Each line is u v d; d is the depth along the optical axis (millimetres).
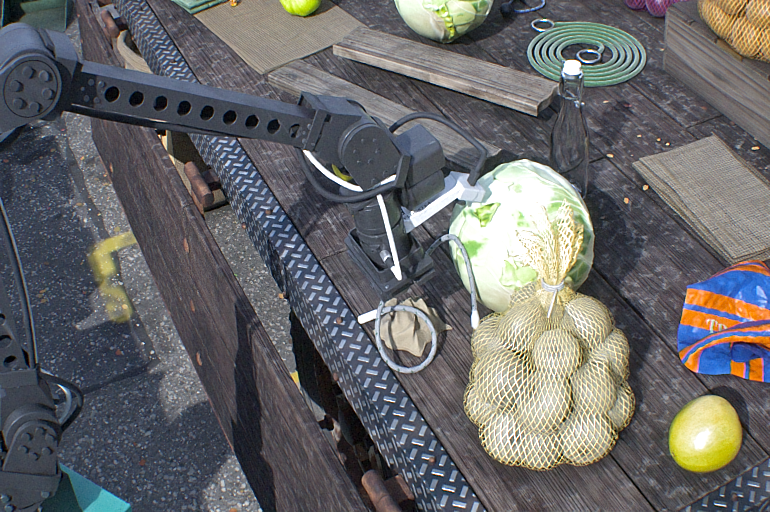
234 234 3051
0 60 967
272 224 1646
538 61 1966
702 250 1538
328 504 1373
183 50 2101
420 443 1295
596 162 1722
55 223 3150
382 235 1294
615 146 1754
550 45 2026
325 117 1202
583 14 2117
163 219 1983
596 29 2055
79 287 2913
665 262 1523
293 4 2121
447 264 1548
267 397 1541
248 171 1759
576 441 1210
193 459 2419
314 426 1399
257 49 2071
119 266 2971
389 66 1896
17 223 3164
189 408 2543
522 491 1227
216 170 1843
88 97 1034
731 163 1666
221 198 3105
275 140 1168
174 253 1953
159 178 1930
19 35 987
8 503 1191
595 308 1236
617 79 1900
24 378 1144
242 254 2980
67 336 2761
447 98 1894
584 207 1385
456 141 1685
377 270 1307
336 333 1453
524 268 1330
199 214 1769
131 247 3036
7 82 960
